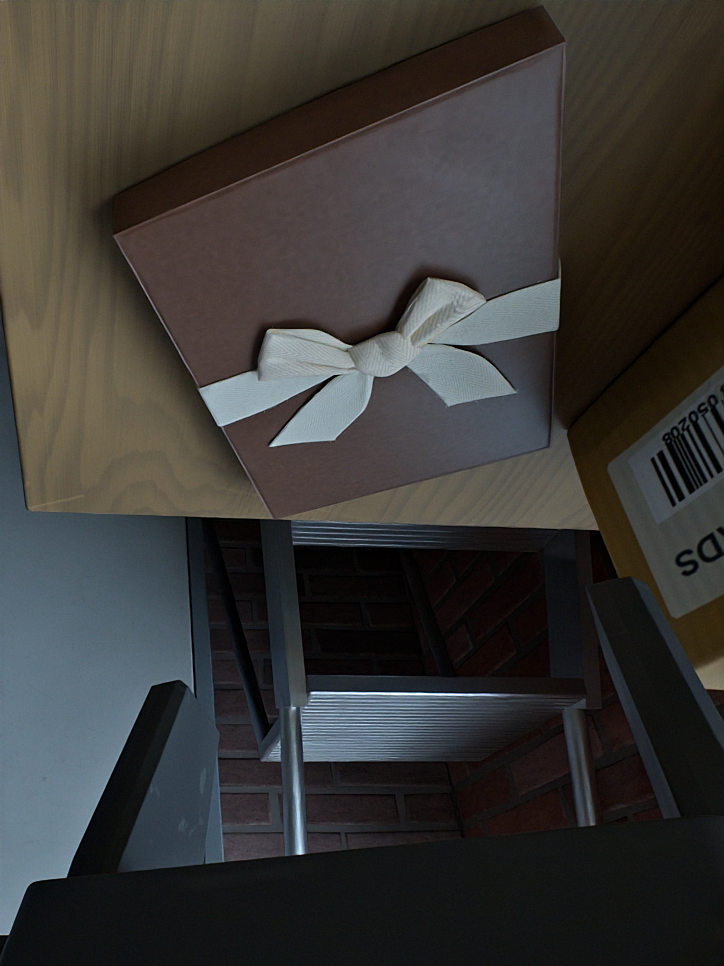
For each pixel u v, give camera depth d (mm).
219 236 240
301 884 89
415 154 218
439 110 208
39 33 209
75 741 763
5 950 104
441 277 257
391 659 1367
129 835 129
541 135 215
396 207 233
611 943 68
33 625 827
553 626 844
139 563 884
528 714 816
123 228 238
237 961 85
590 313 303
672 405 305
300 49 215
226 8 205
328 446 335
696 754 91
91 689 794
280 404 310
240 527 1487
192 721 162
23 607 837
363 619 1406
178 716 157
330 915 84
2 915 671
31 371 322
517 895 76
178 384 332
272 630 804
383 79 216
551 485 408
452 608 1260
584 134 239
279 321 272
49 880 110
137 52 214
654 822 75
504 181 227
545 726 997
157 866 134
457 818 1223
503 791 1093
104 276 281
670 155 246
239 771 1224
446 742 898
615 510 328
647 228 270
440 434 330
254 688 1014
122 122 231
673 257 281
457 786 1234
